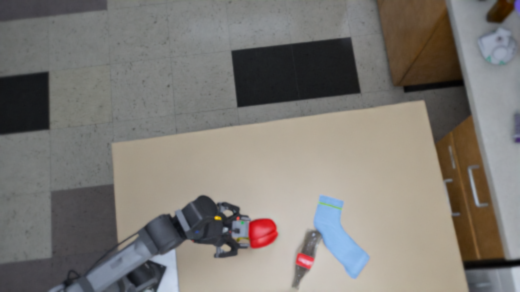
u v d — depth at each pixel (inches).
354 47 98.80
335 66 97.86
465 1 61.68
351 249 58.61
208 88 97.03
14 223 91.09
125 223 59.75
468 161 64.00
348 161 61.30
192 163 61.45
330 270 58.19
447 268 58.10
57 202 91.94
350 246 58.70
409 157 61.35
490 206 59.40
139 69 98.14
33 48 99.48
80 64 98.53
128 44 99.47
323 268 58.25
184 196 60.47
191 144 62.03
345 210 59.85
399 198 60.14
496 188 56.01
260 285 57.86
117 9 101.37
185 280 58.08
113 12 101.22
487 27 60.80
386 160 61.28
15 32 100.37
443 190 60.32
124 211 60.10
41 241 90.25
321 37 99.40
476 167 61.16
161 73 97.89
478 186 61.98
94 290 41.36
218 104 96.21
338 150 61.65
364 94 96.40
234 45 99.17
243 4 101.35
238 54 98.70
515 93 58.71
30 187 92.67
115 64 98.46
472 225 65.65
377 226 59.36
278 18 100.50
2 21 100.99
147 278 52.06
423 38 74.56
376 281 57.83
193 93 96.81
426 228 59.24
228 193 60.50
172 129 95.10
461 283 57.68
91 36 99.98
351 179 60.76
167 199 60.40
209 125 95.21
